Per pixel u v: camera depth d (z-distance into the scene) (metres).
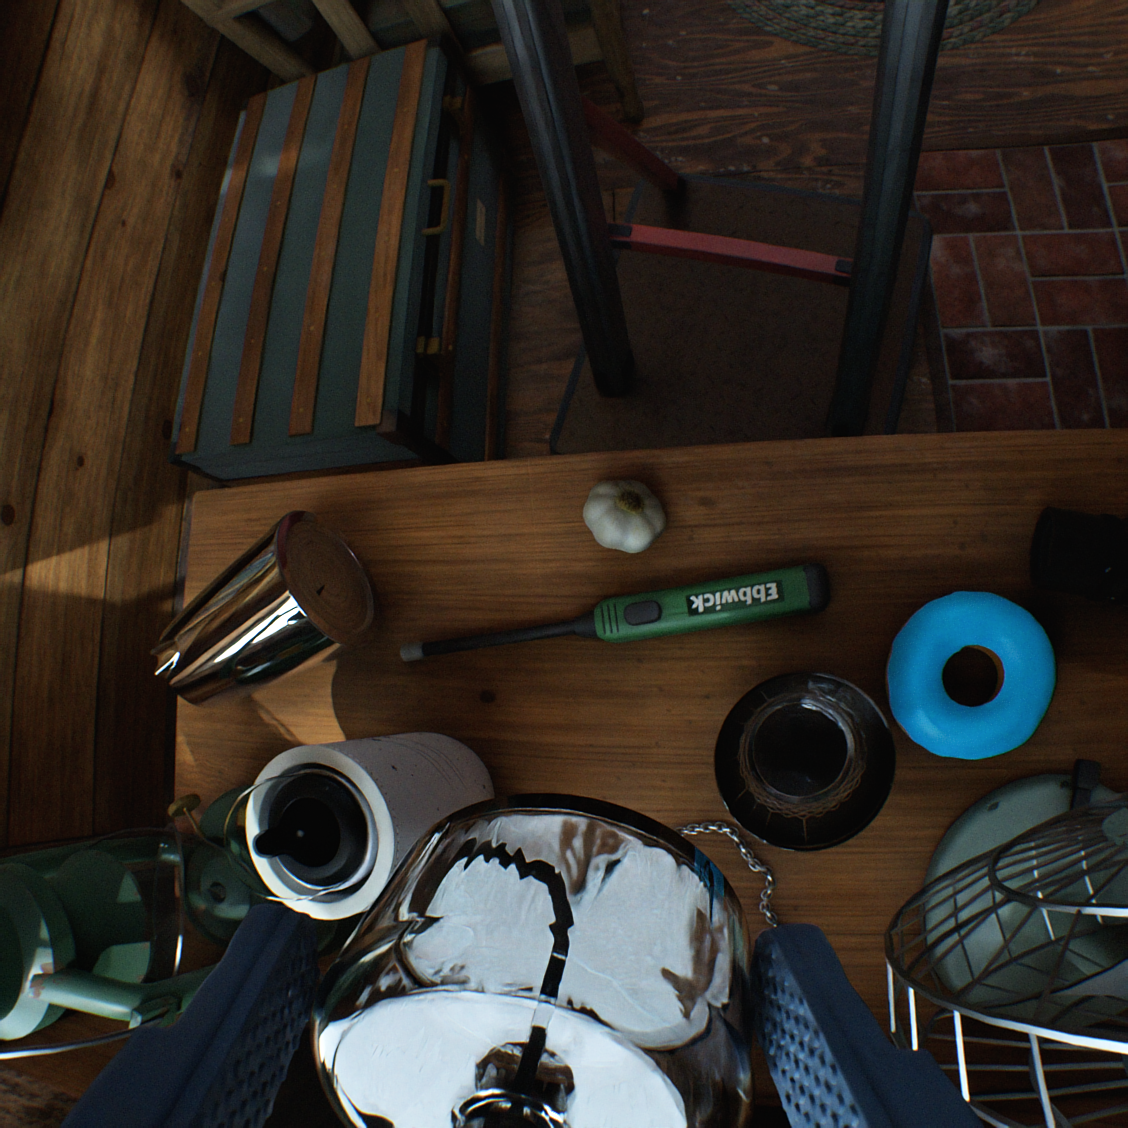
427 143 1.133
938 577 0.413
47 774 0.974
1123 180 1.181
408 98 1.153
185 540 1.301
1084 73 1.238
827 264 0.876
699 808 0.432
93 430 1.089
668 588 0.443
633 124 1.519
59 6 0.964
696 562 0.458
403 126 1.142
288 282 1.157
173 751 1.241
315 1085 0.483
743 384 1.153
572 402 1.233
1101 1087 0.187
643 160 1.026
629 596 0.446
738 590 0.426
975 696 0.395
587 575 0.476
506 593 0.490
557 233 0.912
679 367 1.189
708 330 1.185
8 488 0.932
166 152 1.202
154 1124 0.075
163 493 1.247
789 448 0.452
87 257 1.053
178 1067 0.084
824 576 0.413
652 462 0.476
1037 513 0.400
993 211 1.251
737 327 1.172
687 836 0.431
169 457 1.167
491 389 1.379
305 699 0.522
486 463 0.511
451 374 1.208
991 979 0.345
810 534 0.440
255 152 1.254
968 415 1.214
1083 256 1.186
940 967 0.361
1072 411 1.157
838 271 0.870
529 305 1.510
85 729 1.053
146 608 1.201
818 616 0.431
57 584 1.018
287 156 1.215
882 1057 0.093
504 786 0.469
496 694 0.481
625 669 0.459
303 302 1.137
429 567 0.510
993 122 1.280
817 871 0.405
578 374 1.240
